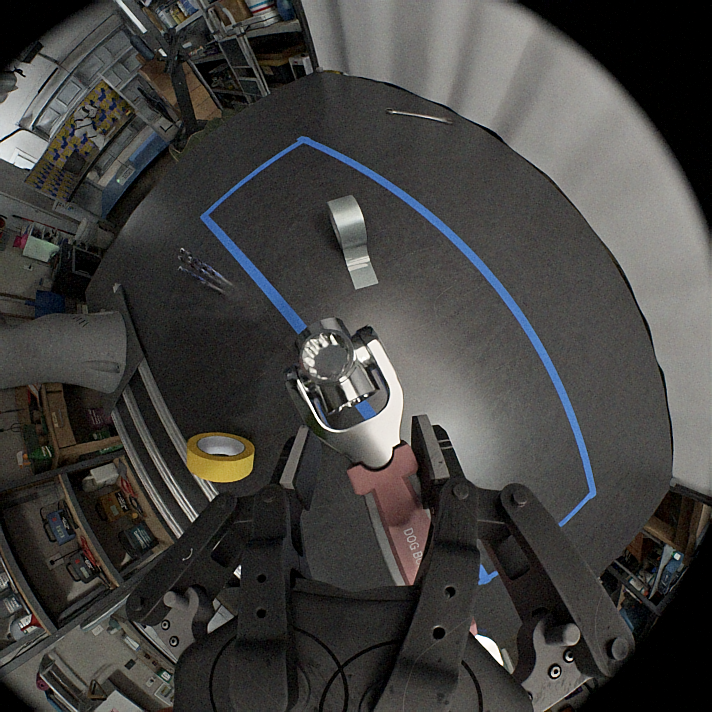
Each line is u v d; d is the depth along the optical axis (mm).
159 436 434
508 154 206
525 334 239
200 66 809
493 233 245
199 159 421
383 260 302
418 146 267
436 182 266
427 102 242
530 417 237
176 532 411
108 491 1134
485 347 262
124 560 890
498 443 254
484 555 246
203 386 392
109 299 511
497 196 233
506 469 247
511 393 249
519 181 210
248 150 373
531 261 226
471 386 269
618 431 158
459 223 262
